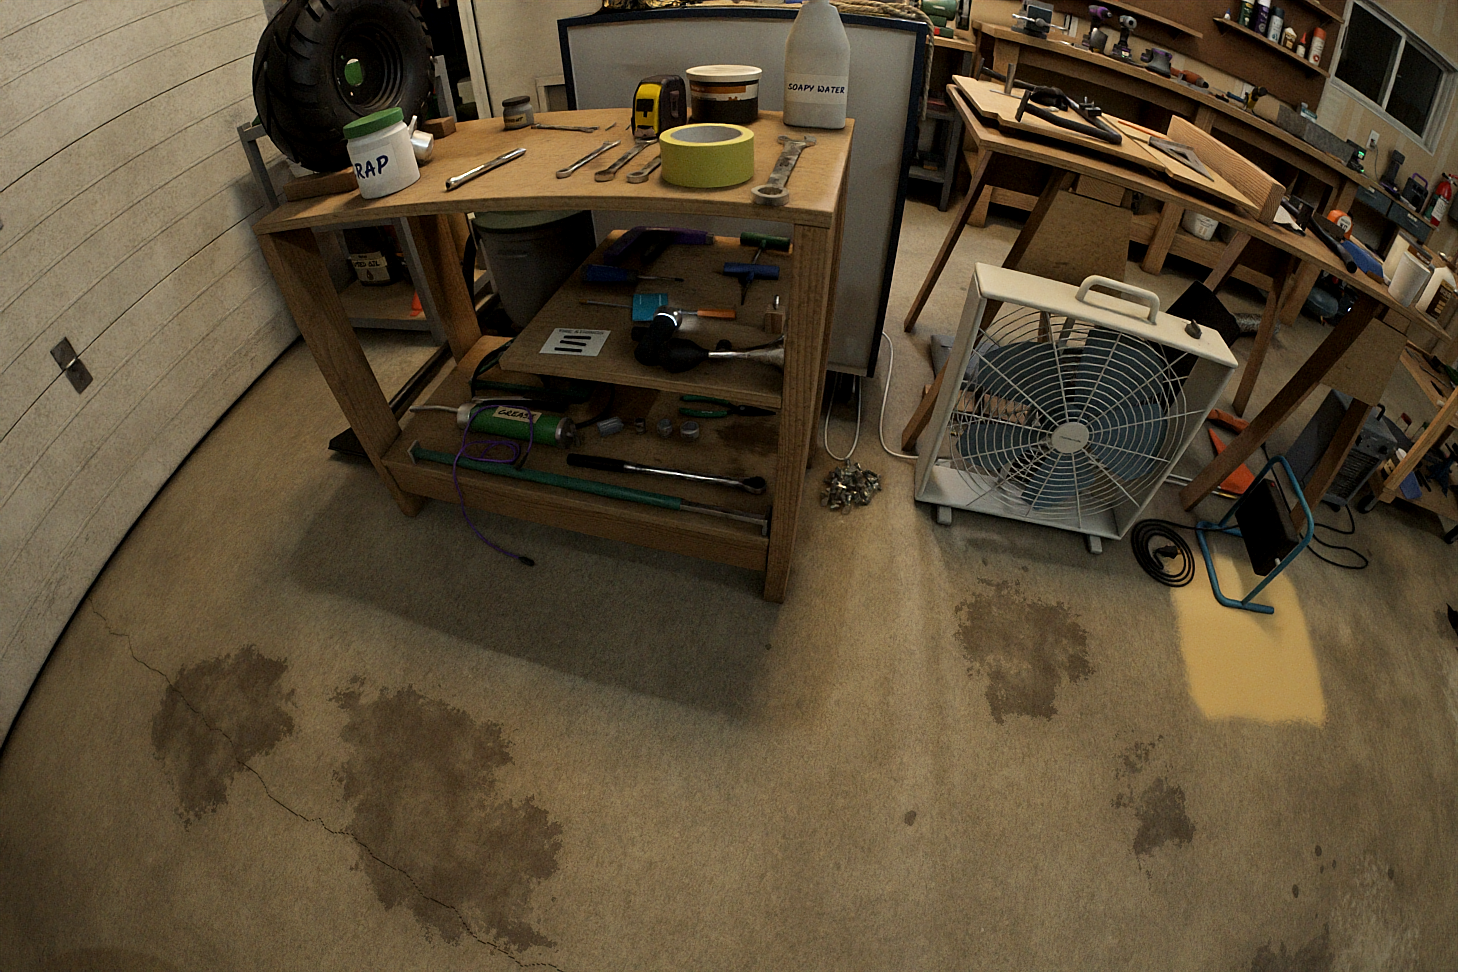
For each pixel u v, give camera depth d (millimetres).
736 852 797
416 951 668
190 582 1128
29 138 591
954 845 775
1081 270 868
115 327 1067
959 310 1759
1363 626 889
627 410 1158
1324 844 597
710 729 934
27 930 449
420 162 729
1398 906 424
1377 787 622
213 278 1379
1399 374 1725
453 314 1241
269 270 1601
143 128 930
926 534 1181
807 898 743
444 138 848
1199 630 969
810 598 1094
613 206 569
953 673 975
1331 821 622
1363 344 671
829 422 1410
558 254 1409
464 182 642
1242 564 1066
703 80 699
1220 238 1967
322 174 702
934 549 1155
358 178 629
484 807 841
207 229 1296
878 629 1044
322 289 845
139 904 604
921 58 782
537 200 581
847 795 848
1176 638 967
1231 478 1236
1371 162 1385
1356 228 1685
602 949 696
